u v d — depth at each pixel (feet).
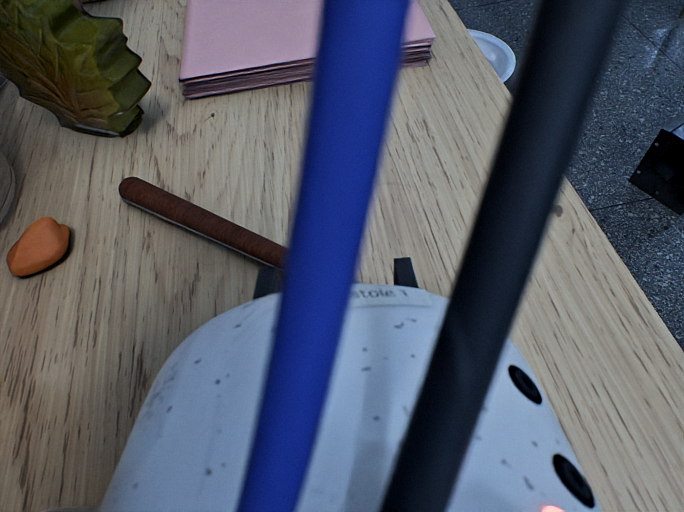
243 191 0.800
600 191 4.387
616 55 5.584
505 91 0.898
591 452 0.518
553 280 0.649
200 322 0.657
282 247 0.659
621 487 0.496
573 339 0.596
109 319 0.672
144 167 0.857
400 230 0.722
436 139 0.836
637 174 4.298
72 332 0.665
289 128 0.888
